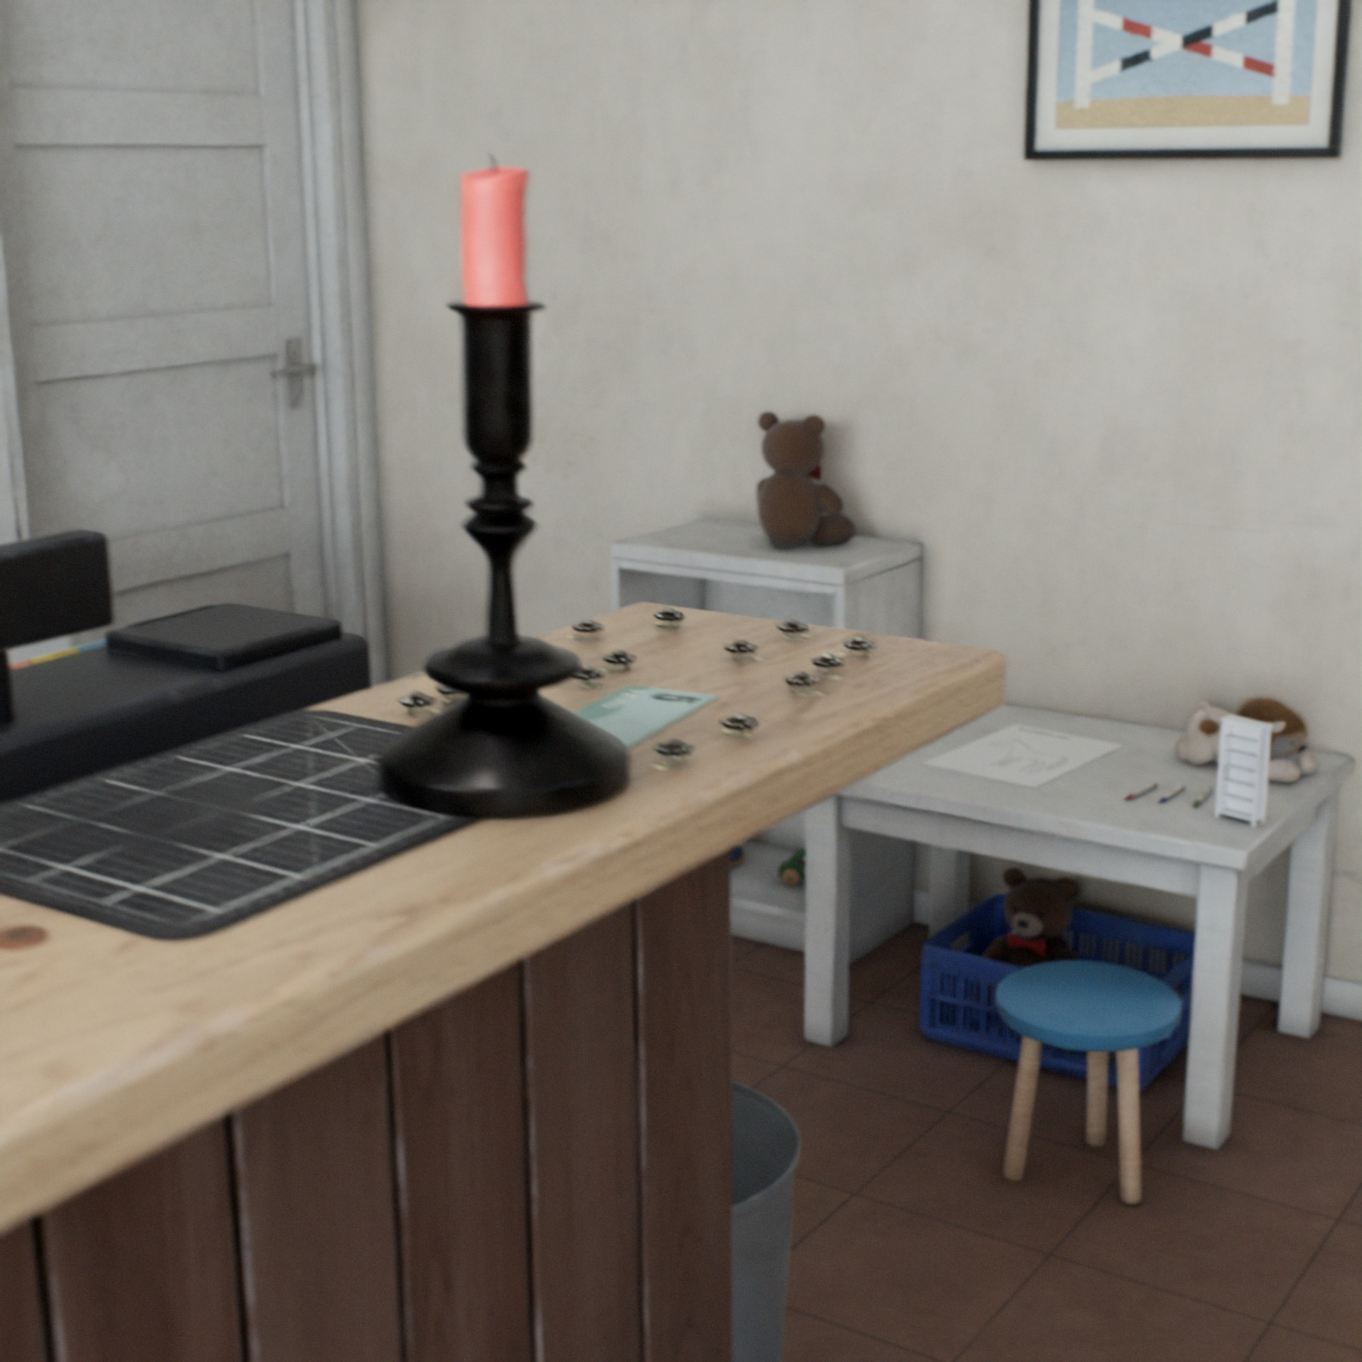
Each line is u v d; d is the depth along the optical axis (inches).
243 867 35.24
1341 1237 105.24
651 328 152.16
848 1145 115.80
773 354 146.57
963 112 134.04
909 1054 127.67
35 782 46.90
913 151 136.73
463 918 33.47
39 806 38.75
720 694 46.97
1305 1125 117.64
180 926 32.49
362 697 46.97
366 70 162.39
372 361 168.87
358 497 170.12
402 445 169.13
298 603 170.01
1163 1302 99.39
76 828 37.42
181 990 30.15
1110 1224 106.82
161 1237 38.69
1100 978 111.52
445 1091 45.71
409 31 159.02
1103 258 130.77
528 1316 49.83
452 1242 46.72
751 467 149.82
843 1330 97.27
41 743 46.90
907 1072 125.12
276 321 163.37
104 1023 28.99
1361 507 124.85
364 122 163.72
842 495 145.90
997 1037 126.75
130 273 150.68
